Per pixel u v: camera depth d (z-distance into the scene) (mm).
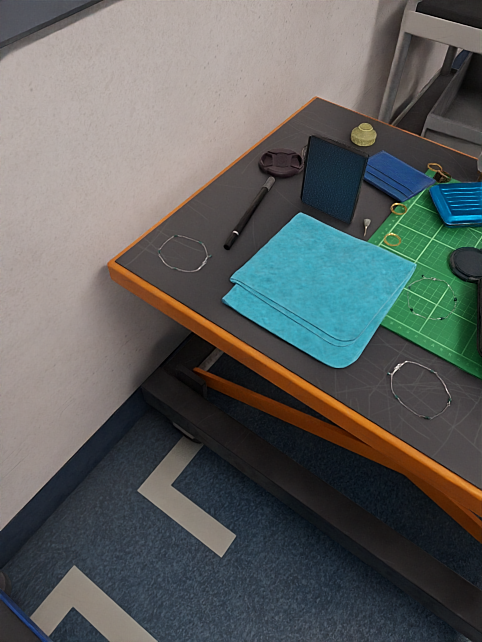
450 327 578
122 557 895
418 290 610
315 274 614
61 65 504
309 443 1027
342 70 1060
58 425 816
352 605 855
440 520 940
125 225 710
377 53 1174
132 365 924
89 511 941
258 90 827
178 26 610
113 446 1013
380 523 752
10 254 566
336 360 547
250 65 774
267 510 946
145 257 641
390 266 620
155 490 965
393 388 533
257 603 855
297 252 637
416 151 783
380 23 1105
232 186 727
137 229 738
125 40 554
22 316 629
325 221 686
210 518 936
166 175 733
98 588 864
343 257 630
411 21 1013
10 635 659
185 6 603
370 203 709
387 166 745
